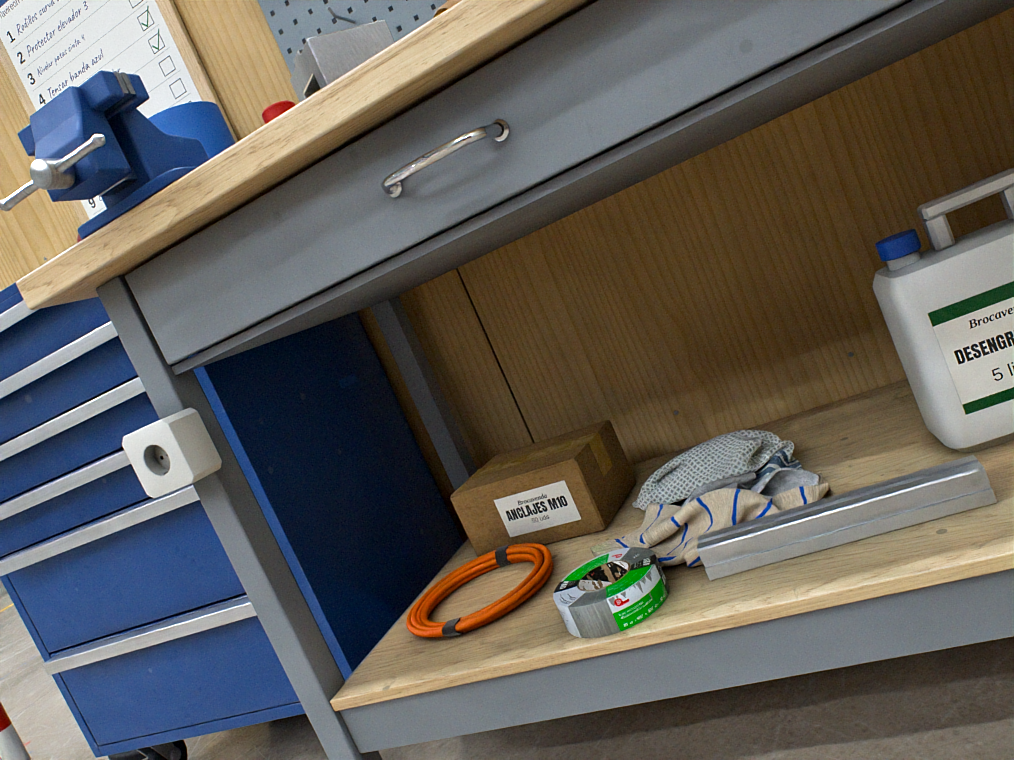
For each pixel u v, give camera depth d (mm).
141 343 964
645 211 1395
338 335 1533
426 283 1573
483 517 1262
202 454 945
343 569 1319
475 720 951
